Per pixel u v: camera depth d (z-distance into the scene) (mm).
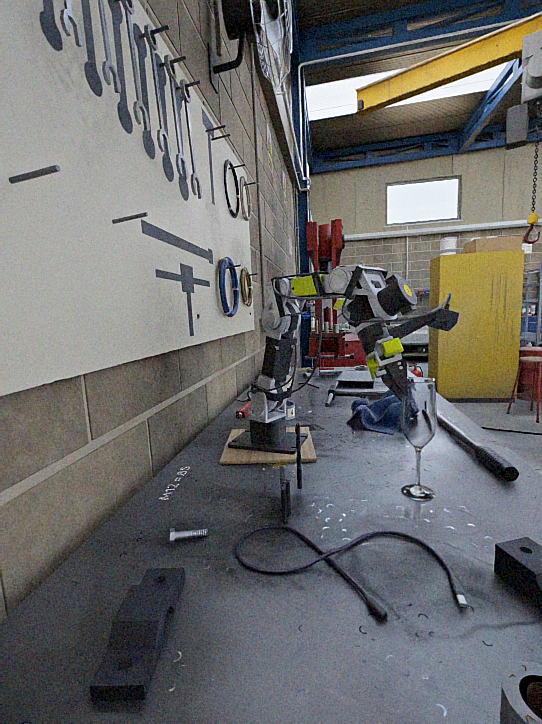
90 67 616
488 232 7537
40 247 501
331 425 1070
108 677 332
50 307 517
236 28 1311
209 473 785
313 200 8079
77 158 579
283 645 372
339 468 779
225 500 668
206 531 559
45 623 414
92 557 525
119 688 325
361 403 1104
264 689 330
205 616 413
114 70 623
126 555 526
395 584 447
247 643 377
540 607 398
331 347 2454
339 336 2209
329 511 615
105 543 557
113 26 685
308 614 409
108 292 652
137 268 752
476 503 618
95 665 361
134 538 566
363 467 778
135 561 512
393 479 718
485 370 4305
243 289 1587
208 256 1193
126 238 714
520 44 2646
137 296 750
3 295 443
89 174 608
